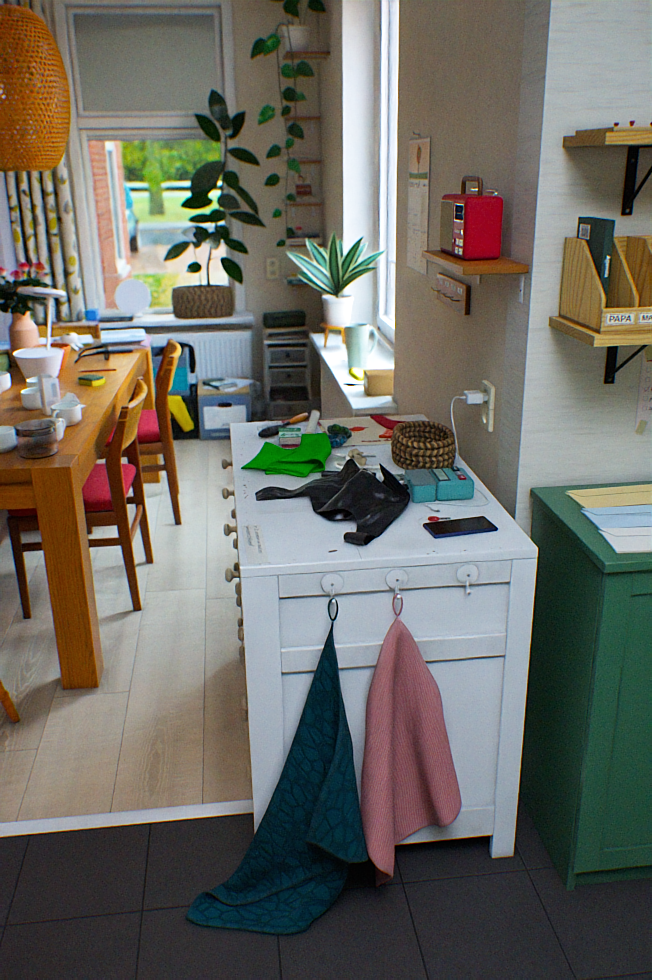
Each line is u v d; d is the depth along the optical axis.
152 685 2.789
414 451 2.201
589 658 1.769
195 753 2.461
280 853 1.913
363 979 1.769
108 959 1.824
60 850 2.118
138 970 1.798
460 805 1.920
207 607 3.278
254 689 1.825
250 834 2.159
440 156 2.567
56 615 2.676
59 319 5.524
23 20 3.087
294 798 1.864
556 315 1.910
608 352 1.950
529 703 2.155
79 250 5.391
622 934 1.862
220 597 3.352
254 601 1.751
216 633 3.094
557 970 1.782
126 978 1.780
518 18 1.866
